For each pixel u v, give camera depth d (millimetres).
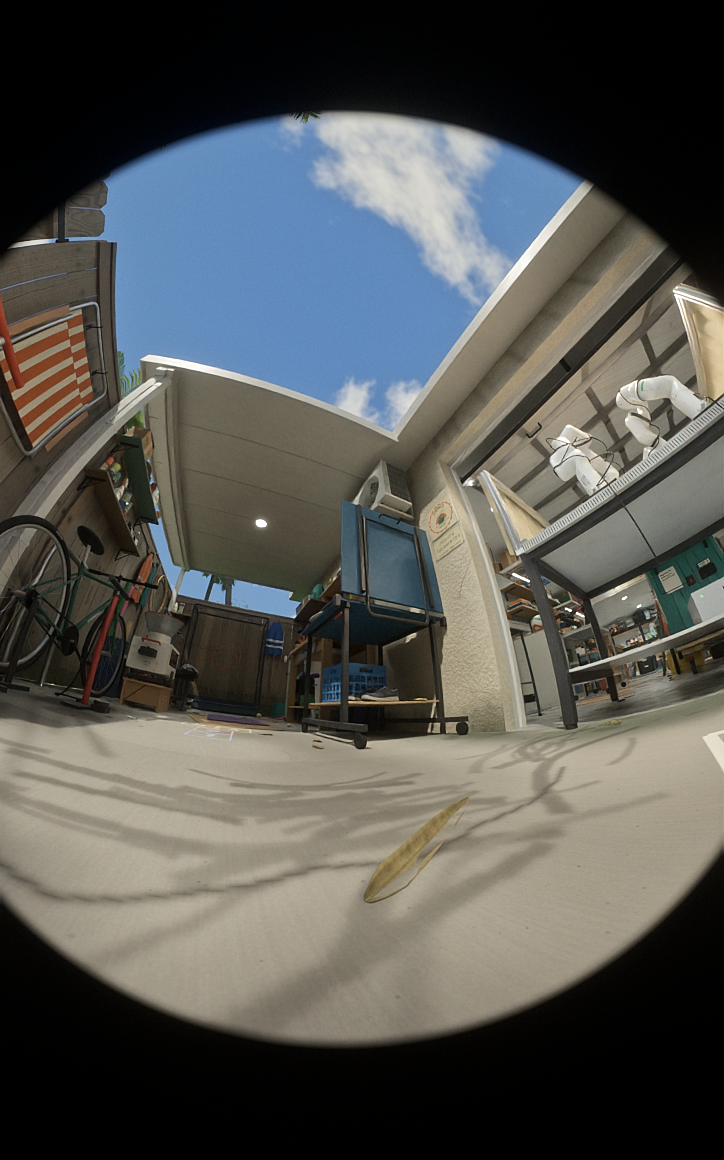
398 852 163
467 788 349
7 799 81
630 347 840
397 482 2227
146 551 2543
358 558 1526
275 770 516
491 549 3676
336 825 246
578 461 843
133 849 116
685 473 479
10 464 560
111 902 54
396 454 2381
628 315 562
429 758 661
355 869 150
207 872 120
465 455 1961
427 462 2209
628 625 5197
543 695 2207
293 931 75
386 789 397
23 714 320
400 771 532
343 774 518
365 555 1545
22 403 472
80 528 960
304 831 225
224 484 2708
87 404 858
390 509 2133
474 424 1706
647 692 905
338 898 110
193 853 141
